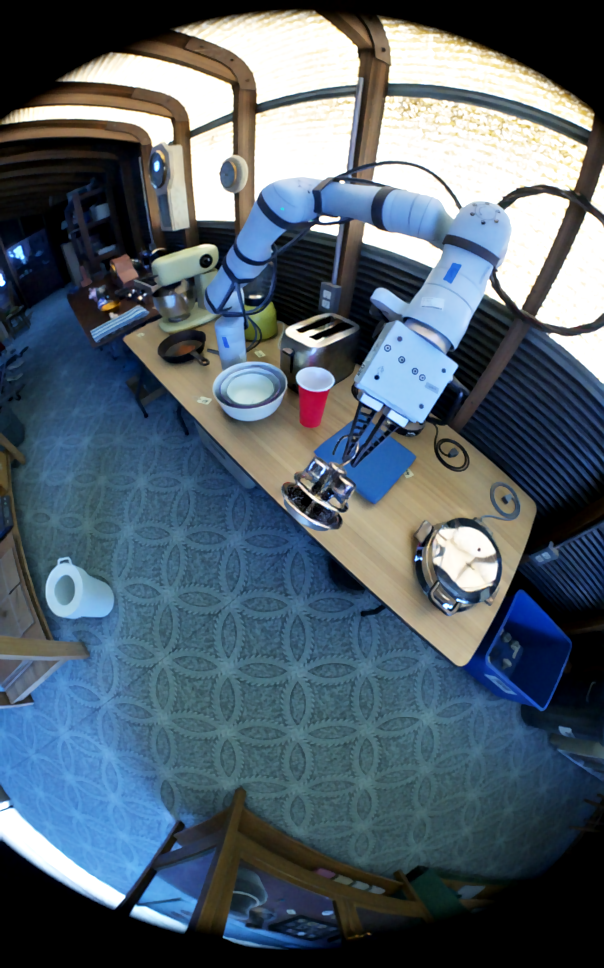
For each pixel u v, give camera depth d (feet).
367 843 1.614
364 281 2.637
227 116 1.424
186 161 2.328
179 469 5.025
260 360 3.087
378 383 0.937
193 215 3.402
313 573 4.211
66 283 13.475
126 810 1.549
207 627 3.640
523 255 1.281
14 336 9.082
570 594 2.670
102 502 4.521
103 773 1.903
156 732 2.611
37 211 5.877
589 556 2.192
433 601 1.586
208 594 3.908
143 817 1.553
